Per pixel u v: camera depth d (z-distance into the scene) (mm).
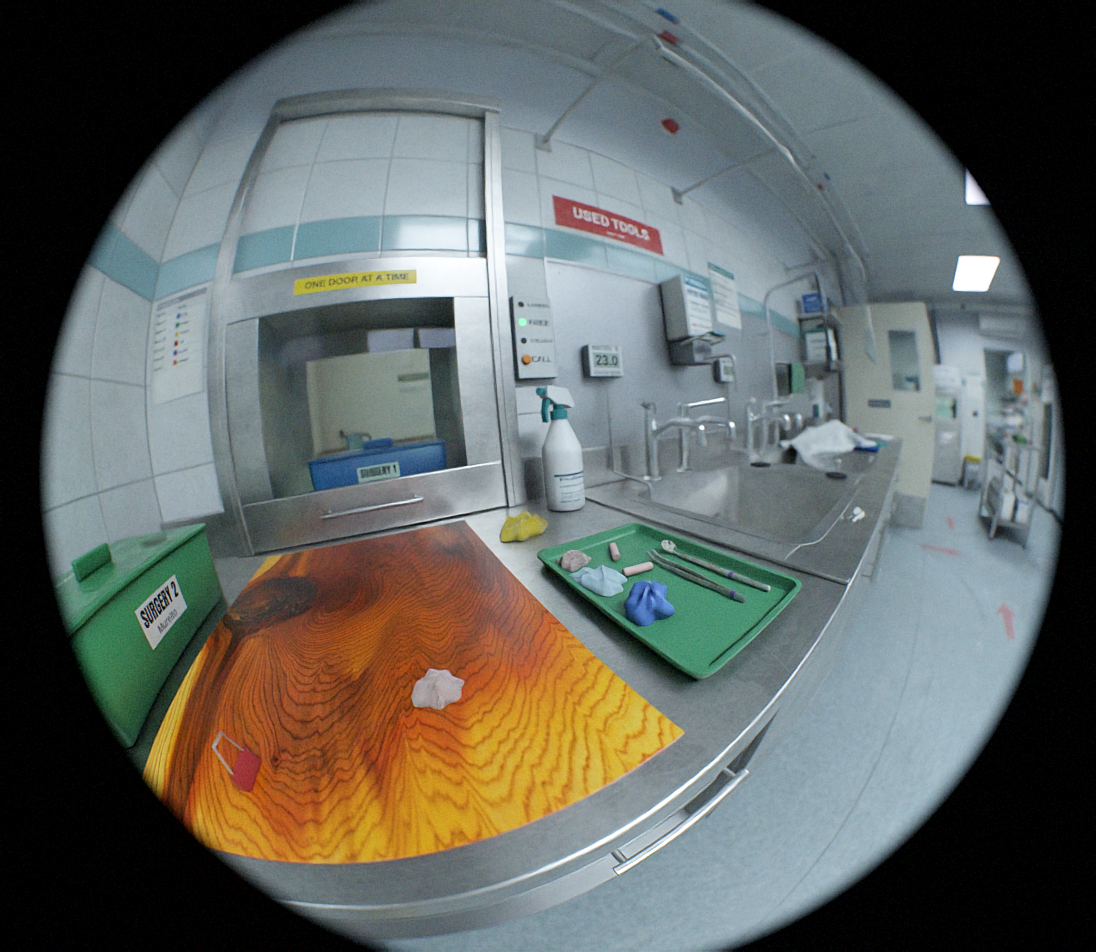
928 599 901
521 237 663
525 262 679
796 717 551
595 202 742
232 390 400
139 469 274
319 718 152
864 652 854
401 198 509
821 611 226
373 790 106
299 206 397
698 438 682
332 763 117
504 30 384
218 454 393
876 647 841
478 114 508
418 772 127
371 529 576
